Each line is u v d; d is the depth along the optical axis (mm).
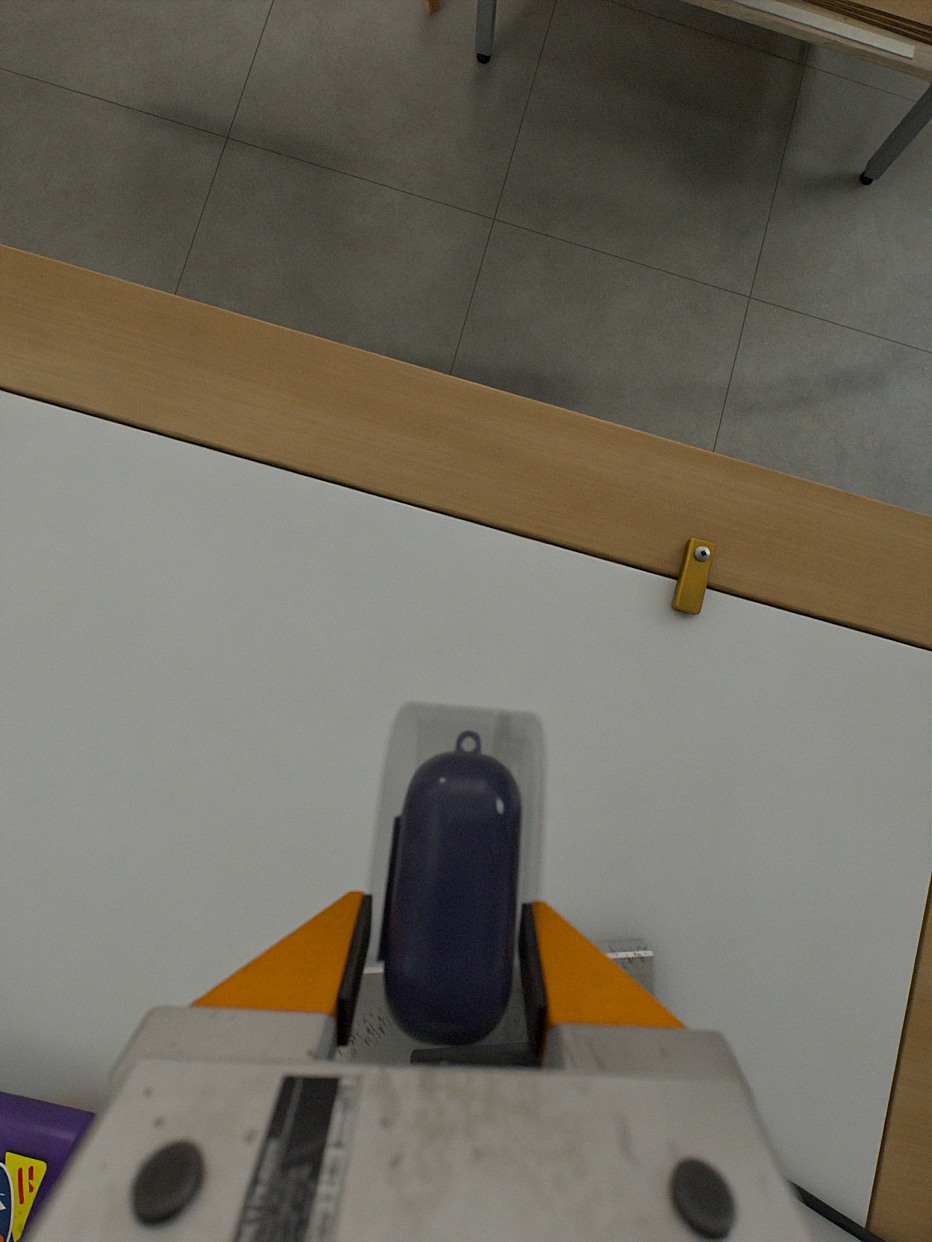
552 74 1220
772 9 1014
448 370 1157
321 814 257
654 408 1180
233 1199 51
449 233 1179
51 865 248
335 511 268
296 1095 60
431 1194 53
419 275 1168
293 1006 86
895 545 285
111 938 248
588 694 269
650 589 275
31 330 264
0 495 258
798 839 271
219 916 251
